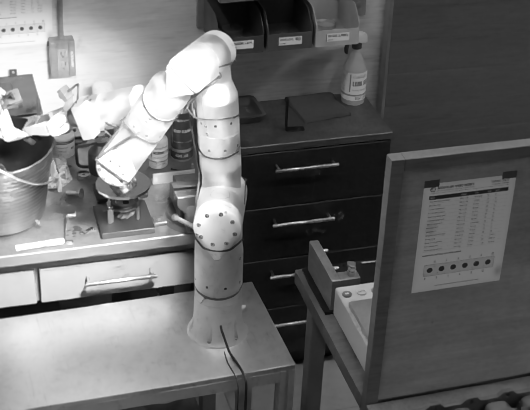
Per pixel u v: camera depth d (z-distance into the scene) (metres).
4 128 3.248
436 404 2.794
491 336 2.954
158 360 3.274
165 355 3.293
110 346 3.314
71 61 3.869
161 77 3.034
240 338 3.351
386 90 4.223
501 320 2.936
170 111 3.070
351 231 4.190
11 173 3.331
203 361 3.279
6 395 3.127
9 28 3.801
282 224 4.047
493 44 4.246
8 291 3.495
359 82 4.122
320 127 4.033
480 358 2.982
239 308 3.323
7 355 3.261
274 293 4.236
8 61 3.859
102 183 3.492
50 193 3.676
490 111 4.388
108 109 3.266
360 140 4.009
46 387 3.162
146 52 3.978
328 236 4.174
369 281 3.349
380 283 2.764
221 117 3.073
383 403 2.950
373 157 4.060
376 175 4.100
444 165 2.645
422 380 2.965
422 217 2.708
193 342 3.344
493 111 4.391
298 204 4.076
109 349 3.303
